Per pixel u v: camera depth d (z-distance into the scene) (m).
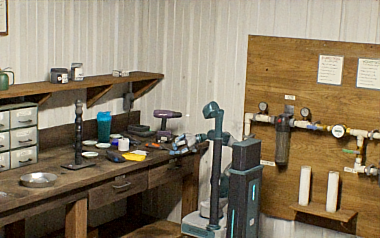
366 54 3.881
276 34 4.216
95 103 4.495
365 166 3.899
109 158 3.977
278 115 4.263
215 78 4.525
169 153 4.178
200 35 4.565
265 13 4.260
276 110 4.266
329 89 4.041
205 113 3.593
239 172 3.593
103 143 4.270
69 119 4.322
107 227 4.648
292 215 4.304
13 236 3.897
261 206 4.428
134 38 4.788
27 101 3.922
